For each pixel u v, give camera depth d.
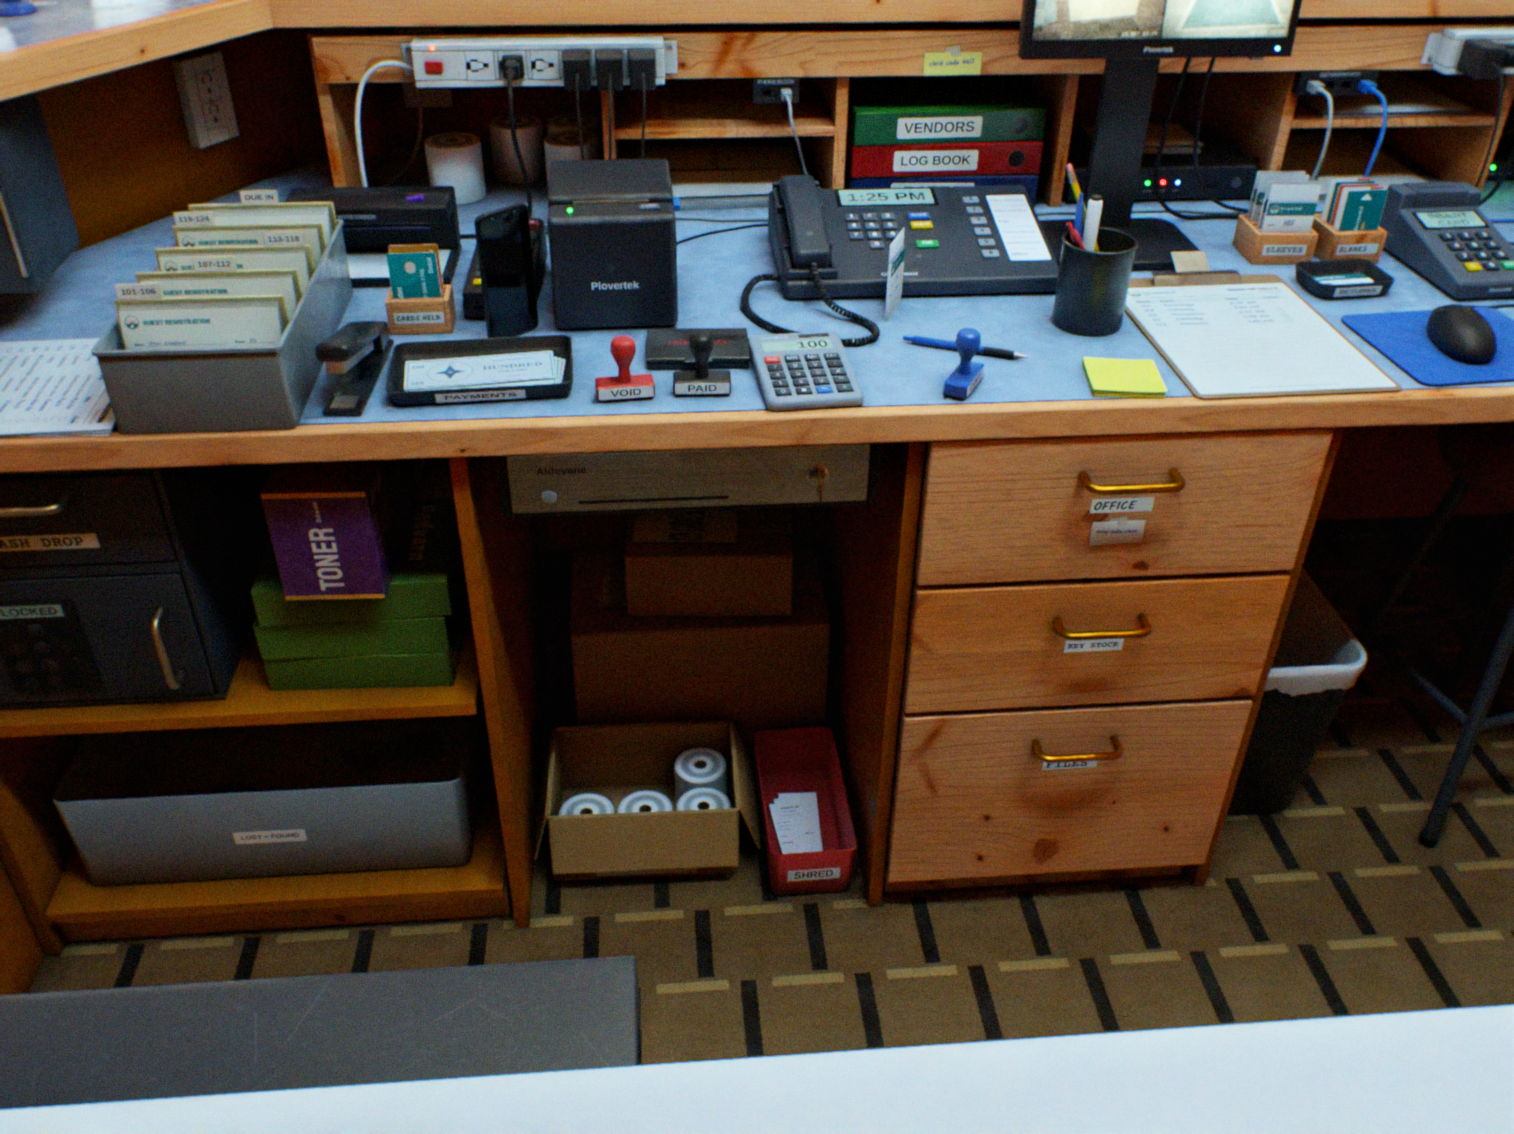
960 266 1.575
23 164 1.406
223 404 1.264
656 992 1.673
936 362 1.424
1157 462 1.394
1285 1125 0.161
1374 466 2.097
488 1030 0.190
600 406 1.333
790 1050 1.605
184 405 1.262
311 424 1.298
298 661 1.519
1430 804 1.963
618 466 1.362
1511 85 1.790
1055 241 1.690
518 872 1.693
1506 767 2.031
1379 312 1.546
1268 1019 1.648
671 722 1.912
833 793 1.937
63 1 1.520
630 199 1.449
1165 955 1.729
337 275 1.485
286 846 1.687
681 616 1.904
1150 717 1.607
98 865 1.679
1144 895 1.813
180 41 1.479
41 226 1.442
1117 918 1.779
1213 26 1.525
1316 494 1.456
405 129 2.038
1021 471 1.385
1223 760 1.661
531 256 1.436
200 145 1.781
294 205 1.492
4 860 1.604
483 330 1.481
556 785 1.860
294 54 1.906
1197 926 1.769
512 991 0.195
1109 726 1.610
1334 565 2.483
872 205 1.665
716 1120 0.161
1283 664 1.977
